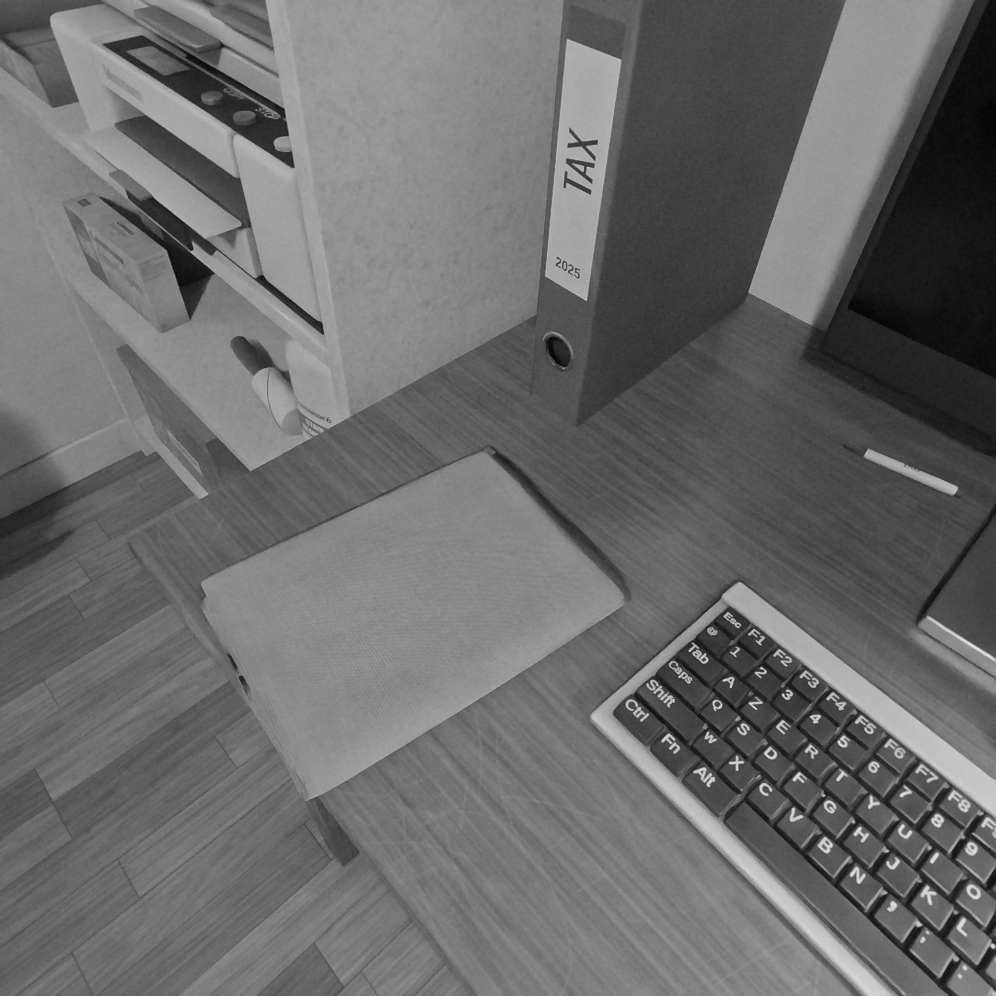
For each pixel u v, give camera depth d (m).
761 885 0.377
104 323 1.350
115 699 1.223
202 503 0.540
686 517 0.546
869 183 0.623
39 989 0.961
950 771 0.413
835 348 0.530
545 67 0.556
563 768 0.421
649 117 0.438
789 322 0.711
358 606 0.477
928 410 0.634
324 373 0.832
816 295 0.710
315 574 0.488
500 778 0.416
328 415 0.880
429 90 0.497
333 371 0.605
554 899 0.377
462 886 0.379
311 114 0.448
